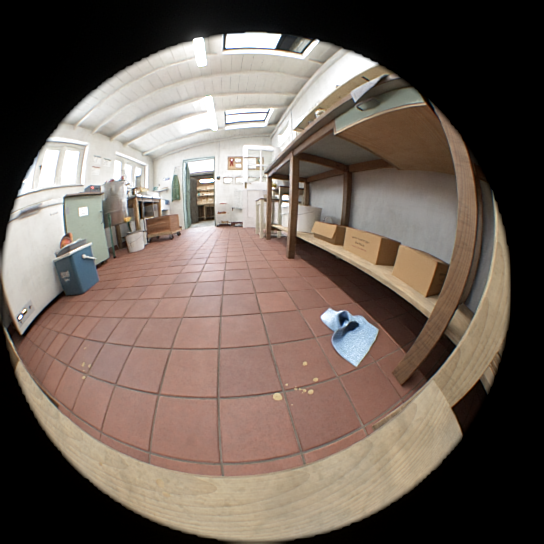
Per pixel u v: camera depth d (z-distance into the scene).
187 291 0.731
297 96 1.050
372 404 0.233
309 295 0.708
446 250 0.344
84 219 0.807
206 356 0.399
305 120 1.005
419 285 0.318
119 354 0.347
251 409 0.270
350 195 1.010
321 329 0.500
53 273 0.478
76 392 0.159
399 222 0.642
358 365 0.349
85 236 0.876
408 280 0.366
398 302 0.629
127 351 0.366
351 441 0.168
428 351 0.187
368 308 0.598
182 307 0.608
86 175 0.836
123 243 2.207
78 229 0.752
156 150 2.233
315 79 0.530
